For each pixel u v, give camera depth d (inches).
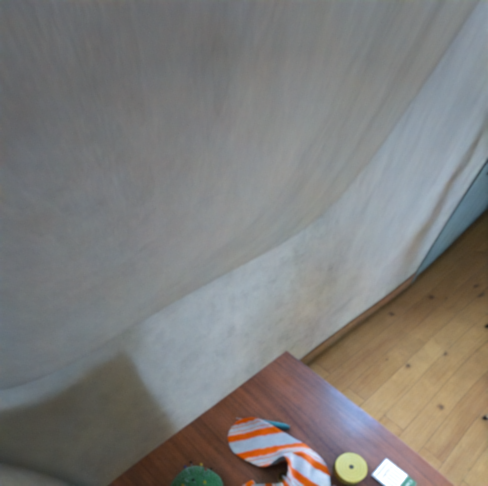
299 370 18.92
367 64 20.17
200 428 17.05
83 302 14.54
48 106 9.18
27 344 15.98
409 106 34.14
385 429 17.04
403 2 20.67
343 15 15.97
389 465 15.84
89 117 9.58
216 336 32.74
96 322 17.55
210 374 37.02
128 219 11.71
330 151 21.76
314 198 25.01
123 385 27.82
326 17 14.98
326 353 58.02
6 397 21.25
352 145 25.07
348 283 45.91
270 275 31.56
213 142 12.32
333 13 15.29
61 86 9.13
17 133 9.23
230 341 35.23
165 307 24.86
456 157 47.57
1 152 9.35
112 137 10.01
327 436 16.84
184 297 25.55
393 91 26.86
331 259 37.60
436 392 54.18
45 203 10.23
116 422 30.72
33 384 21.47
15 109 9.03
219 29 11.06
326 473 15.75
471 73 39.87
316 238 32.58
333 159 23.12
